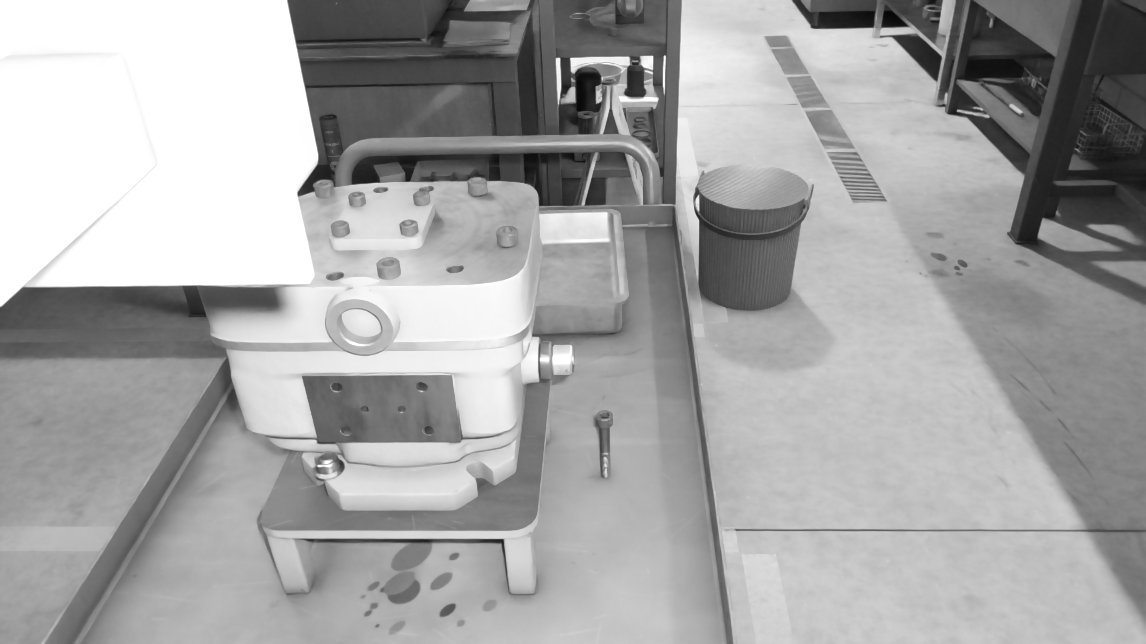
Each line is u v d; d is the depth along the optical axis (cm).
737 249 250.0
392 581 75.5
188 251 33.2
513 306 61.8
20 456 214.7
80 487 204.8
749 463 204.9
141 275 33.9
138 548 79.7
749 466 204.1
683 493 83.6
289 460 76.8
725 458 206.6
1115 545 181.0
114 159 28.6
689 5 574.2
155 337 257.7
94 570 73.9
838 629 165.8
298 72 36.9
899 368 234.3
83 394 235.3
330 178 300.7
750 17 544.1
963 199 319.5
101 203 27.9
